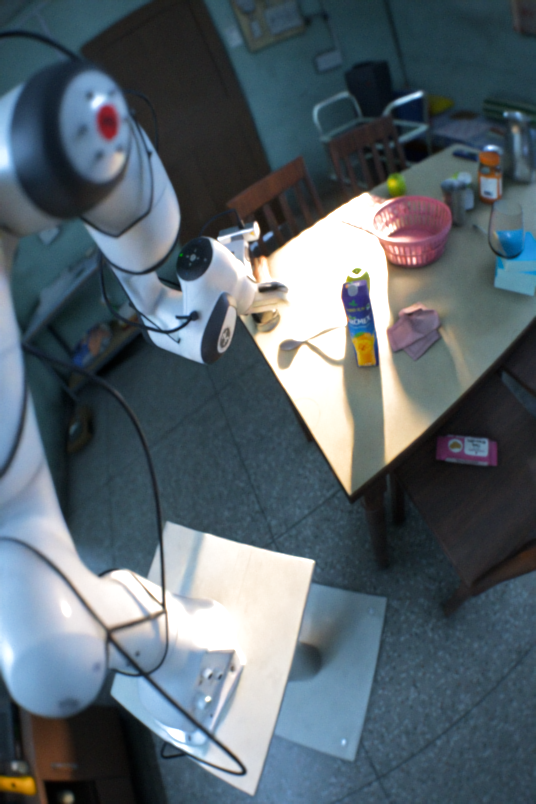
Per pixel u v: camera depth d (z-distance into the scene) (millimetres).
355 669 915
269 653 438
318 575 1165
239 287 573
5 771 550
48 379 2488
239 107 2123
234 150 2318
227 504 1511
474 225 702
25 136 127
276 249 2636
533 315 507
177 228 364
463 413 797
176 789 849
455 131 1765
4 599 177
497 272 566
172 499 1666
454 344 565
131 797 784
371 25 1988
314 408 632
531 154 655
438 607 913
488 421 749
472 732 634
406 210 790
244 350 2070
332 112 2418
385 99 1876
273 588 494
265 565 522
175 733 400
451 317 600
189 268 481
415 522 1109
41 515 260
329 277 838
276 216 2765
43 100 121
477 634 801
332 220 1006
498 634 763
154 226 322
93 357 2391
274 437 1607
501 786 473
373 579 1070
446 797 546
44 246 2112
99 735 881
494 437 720
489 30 1248
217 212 2556
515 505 610
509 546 574
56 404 2463
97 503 1902
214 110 2073
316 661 924
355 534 1190
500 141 1495
